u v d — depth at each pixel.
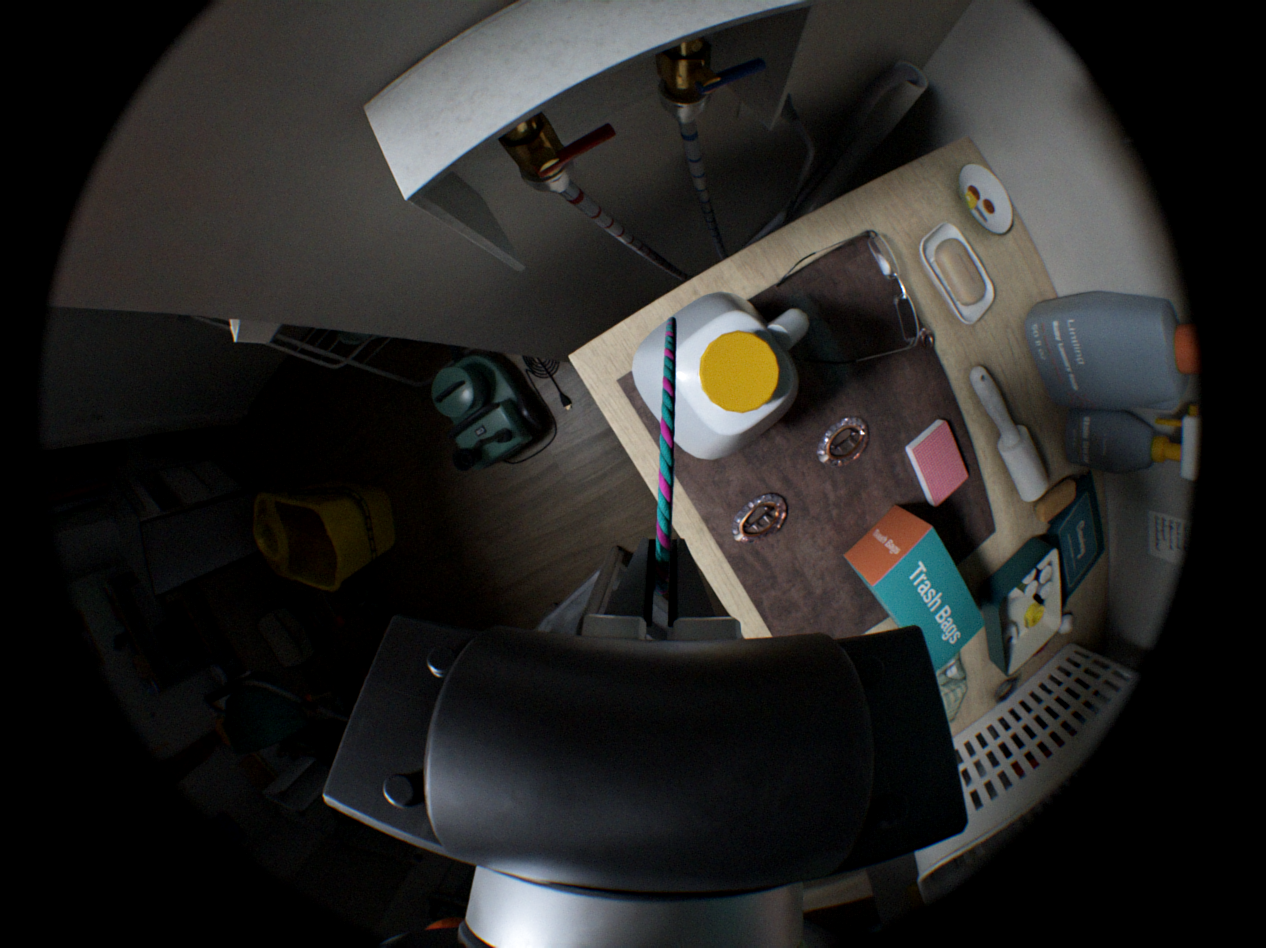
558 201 0.392
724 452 0.319
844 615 0.462
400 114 0.151
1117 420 0.279
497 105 0.145
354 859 0.972
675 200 0.544
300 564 1.283
